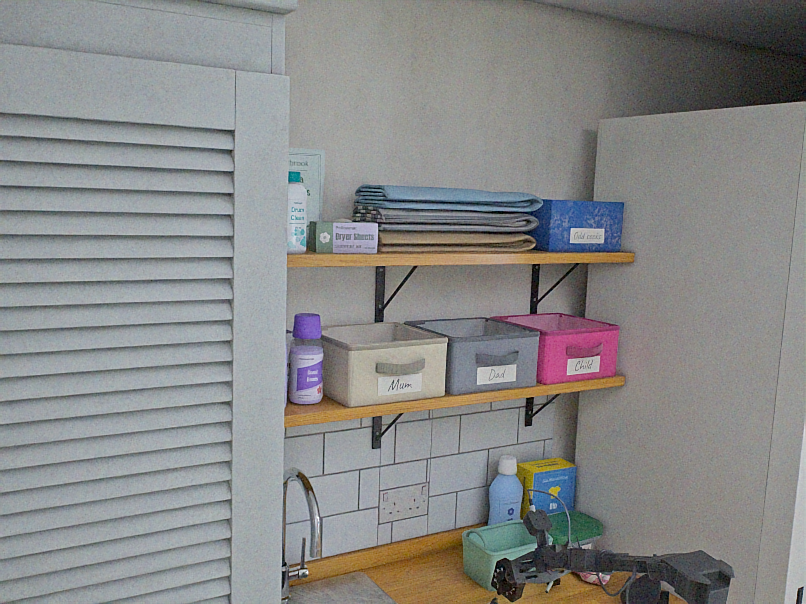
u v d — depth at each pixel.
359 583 1.911
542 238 1.906
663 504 1.939
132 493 0.945
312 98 1.769
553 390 1.908
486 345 1.798
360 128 1.839
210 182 0.944
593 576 1.942
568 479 2.177
